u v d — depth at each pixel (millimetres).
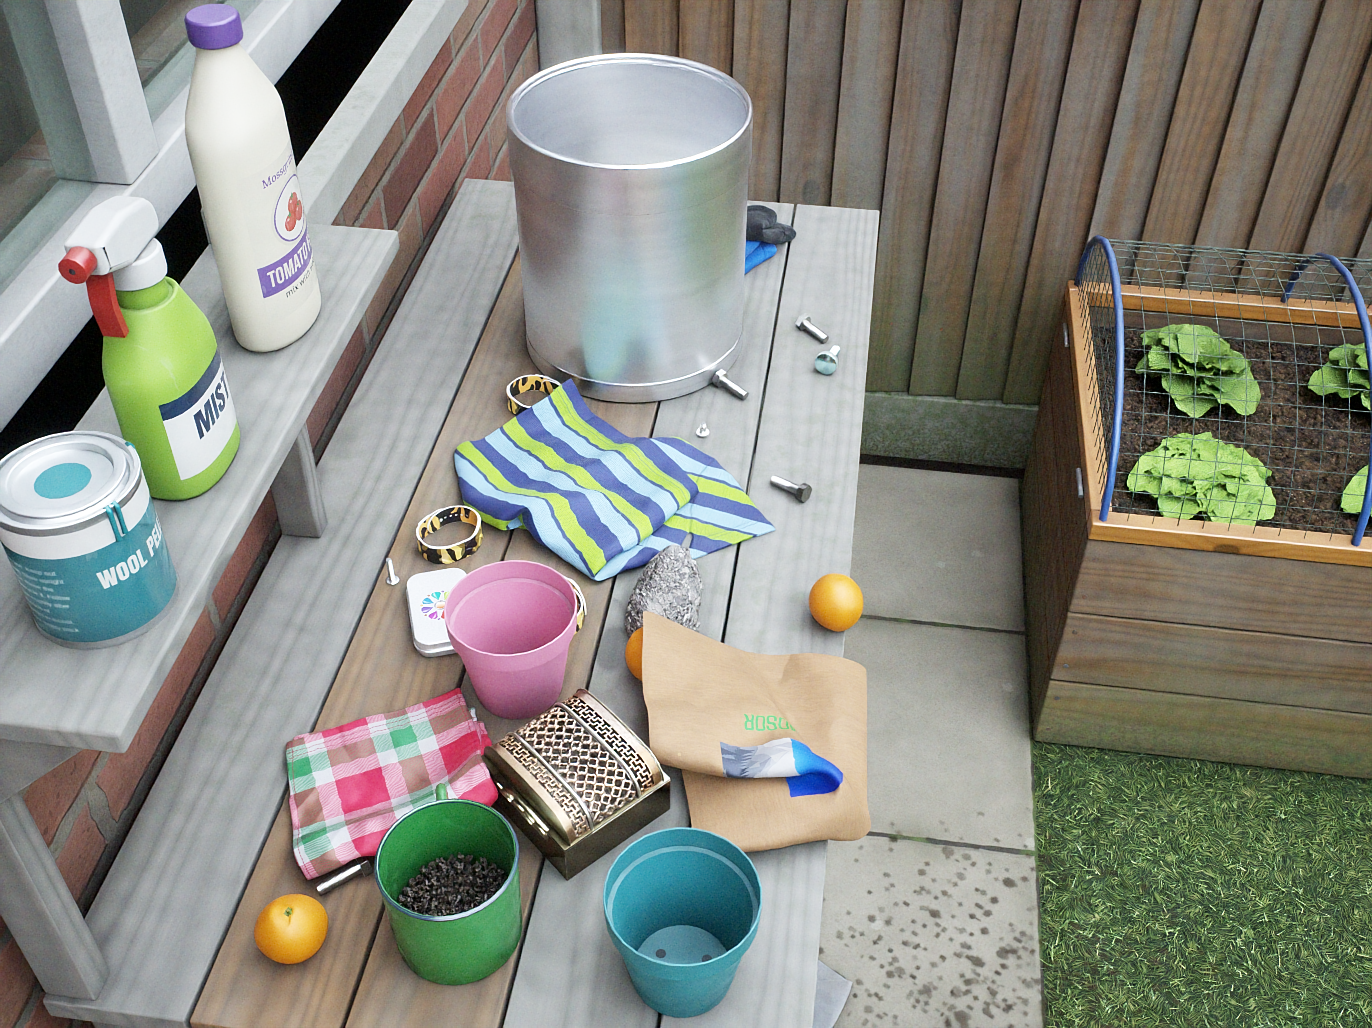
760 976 1049
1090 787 2221
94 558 800
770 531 1401
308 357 1057
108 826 1140
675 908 1065
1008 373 2642
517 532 1399
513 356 1613
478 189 1887
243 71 948
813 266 1755
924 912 2055
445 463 1475
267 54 1482
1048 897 2075
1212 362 2262
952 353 2640
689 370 1539
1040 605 2346
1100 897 2076
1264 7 2138
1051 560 2279
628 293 1453
